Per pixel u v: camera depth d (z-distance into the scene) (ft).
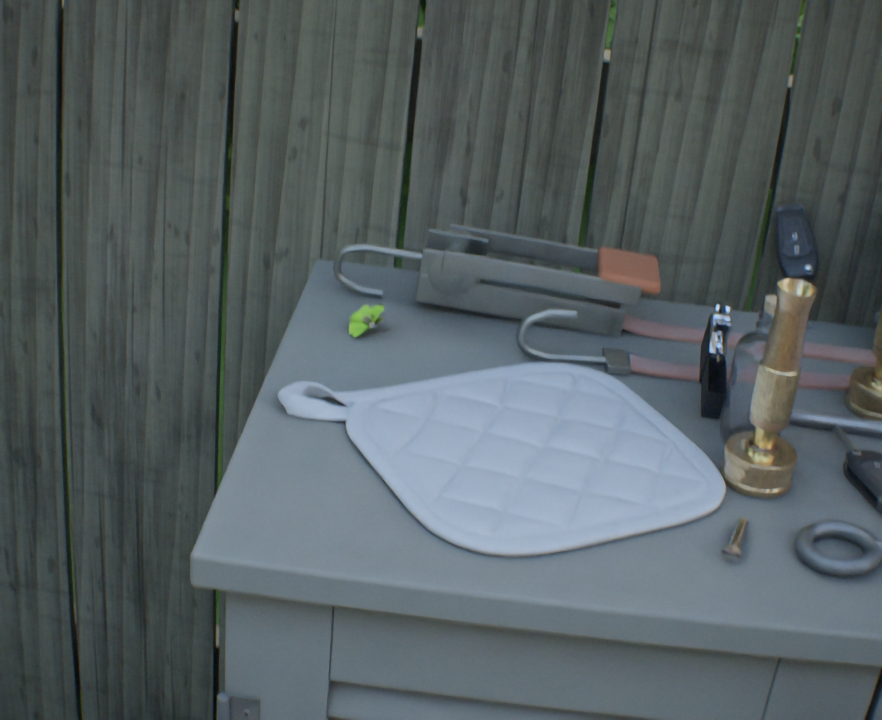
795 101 3.615
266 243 3.916
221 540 2.537
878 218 3.734
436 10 3.587
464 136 3.731
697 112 3.650
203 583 2.514
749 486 2.833
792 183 3.714
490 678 2.616
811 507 2.826
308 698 2.674
